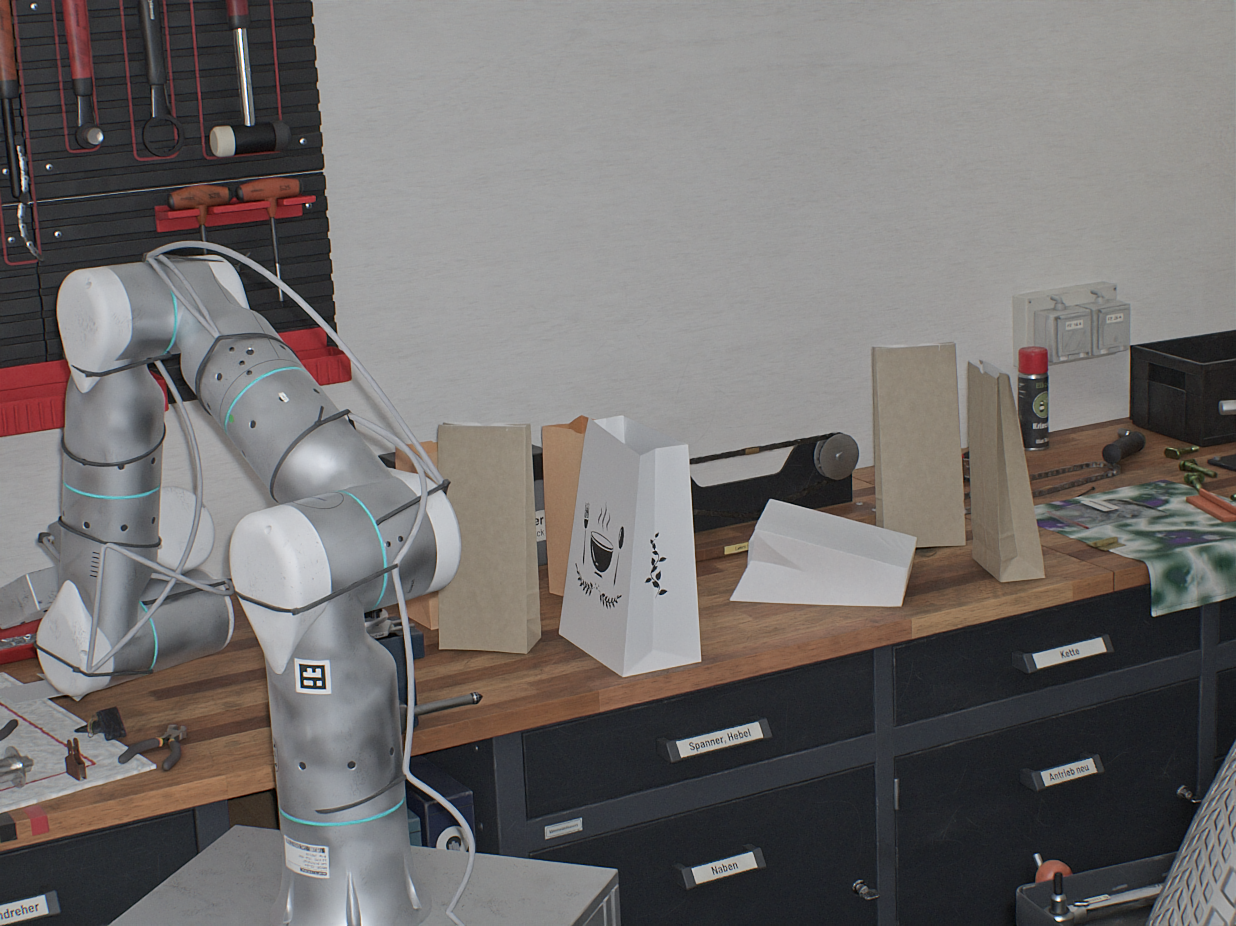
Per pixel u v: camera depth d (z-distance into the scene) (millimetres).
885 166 3738
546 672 2895
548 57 3409
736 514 3397
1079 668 3242
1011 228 3887
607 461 2917
